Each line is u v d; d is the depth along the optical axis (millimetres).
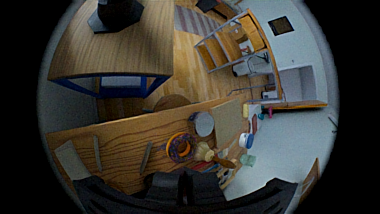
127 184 176
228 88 1699
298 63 985
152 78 964
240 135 509
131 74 223
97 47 145
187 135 270
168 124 274
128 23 183
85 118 390
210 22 1647
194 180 52
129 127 213
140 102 884
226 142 424
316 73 550
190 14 1338
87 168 112
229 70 1784
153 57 239
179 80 1143
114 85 556
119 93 654
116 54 181
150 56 234
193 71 1268
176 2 1186
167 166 258
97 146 148
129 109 818
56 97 108
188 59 1236
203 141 342
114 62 179
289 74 3245
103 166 149
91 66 141
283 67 1392
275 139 699
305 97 2072
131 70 206
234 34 2044
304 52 723
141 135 228
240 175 482
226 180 430
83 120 357
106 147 168
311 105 565
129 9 152
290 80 3263
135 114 848
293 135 557
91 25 110
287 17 688
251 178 408
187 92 1194
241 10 1692
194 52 1305
